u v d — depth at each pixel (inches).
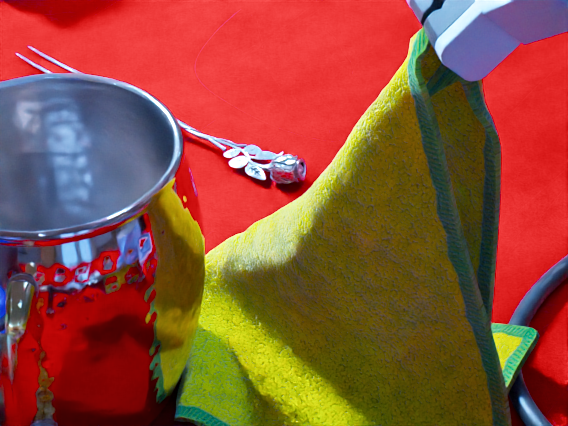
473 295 18.62
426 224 18.43
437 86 17.87
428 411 19.78
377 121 18.18
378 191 18.52
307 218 19.42
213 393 20.61
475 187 18.59
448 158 18.73
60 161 21.69
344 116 26.28
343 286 19.58
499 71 27.19
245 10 29.25
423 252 18.65
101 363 18.84
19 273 18.16
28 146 21.46
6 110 20.88
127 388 19.32
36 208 21.99
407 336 19.56
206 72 27.57
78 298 18.31
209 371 20.85
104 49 28.34
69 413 19.28
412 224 18.52
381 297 19.38
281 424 20.44
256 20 28.94
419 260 18.74
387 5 29.18
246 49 28.14
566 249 23.23
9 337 17.27
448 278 18.68
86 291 18.31
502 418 19.17
